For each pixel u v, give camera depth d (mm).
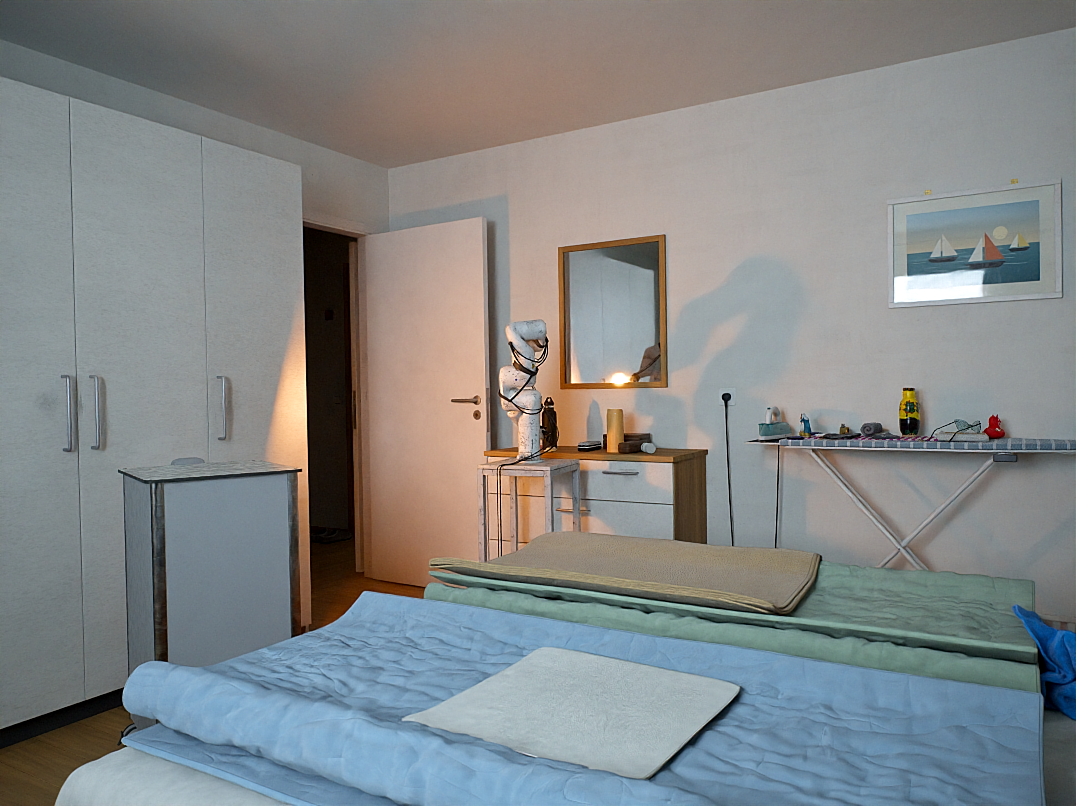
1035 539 3168
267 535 2352
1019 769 1047
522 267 4370
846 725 1187
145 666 1376
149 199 2893
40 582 2564
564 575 1832
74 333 2661
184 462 2634
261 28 2956
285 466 2490
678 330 3916
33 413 2549
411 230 4474
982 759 1070
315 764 1117
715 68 3402
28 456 2535
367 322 4675
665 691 1293
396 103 3749
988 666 1404
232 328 3195
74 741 2563
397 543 4586
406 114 3900
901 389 3407
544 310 4305
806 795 984
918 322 3367
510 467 3303
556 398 4279
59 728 2666
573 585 1871
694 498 3716
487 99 3718
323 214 4379
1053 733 1373
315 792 1160
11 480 2492
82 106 2688
